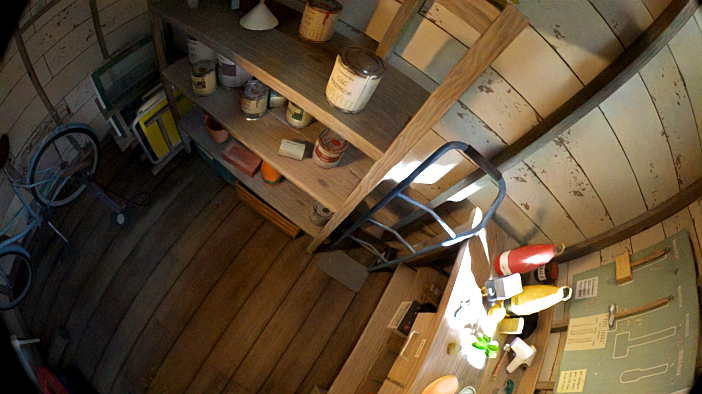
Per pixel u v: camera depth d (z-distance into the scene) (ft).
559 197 2.704
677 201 1.203
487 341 2.193
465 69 1.058
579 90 1.687
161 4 1.646
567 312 2.571
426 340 2.304
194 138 3.754
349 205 2.597
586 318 1.977
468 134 2.890
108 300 2.611
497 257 2.905
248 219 4.710
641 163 1.568
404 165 3.886
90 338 1.939
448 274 5.789
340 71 1.536
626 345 1.128
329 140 2.729
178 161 4.523
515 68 1.987
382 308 4.235
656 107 1.080
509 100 2.282
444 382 1.811
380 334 3.988
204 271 3.901
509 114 2.398
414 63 2.564
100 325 2.250
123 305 2.769
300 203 4.071
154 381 2.369
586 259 2.804
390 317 4.205
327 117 1.792
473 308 2.472
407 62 2.596
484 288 2.589
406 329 3.692
